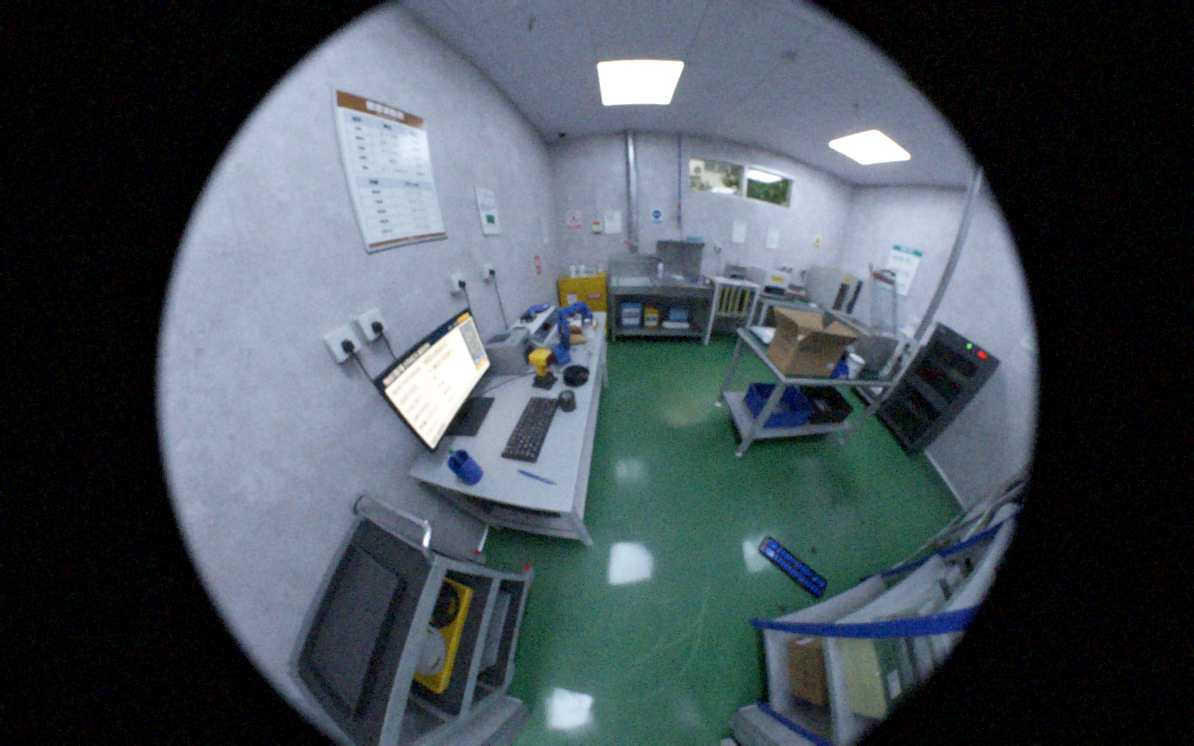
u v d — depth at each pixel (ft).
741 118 2.847
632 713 1.021
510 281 4.553
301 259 0.669
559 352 3.318
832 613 1.177
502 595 2.033
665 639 1.887
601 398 6.386
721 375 6.848
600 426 5.520
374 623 0.564
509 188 3.746
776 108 1.910
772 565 2.392
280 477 0.583
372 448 1.563
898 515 1.865
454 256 2.665
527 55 1.236
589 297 8.158
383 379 1.260
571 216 7.241
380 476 1.609
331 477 1.051
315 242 0.741
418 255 1.995
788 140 3.029
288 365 0.729
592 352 3.713
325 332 1.045
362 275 1.320
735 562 2.631
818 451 3.930
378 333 1.560
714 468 4.211
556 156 5.583
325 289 0.968
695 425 5.252
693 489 3.908
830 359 2.497
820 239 5.739
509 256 4.351
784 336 2.769
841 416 3.662
